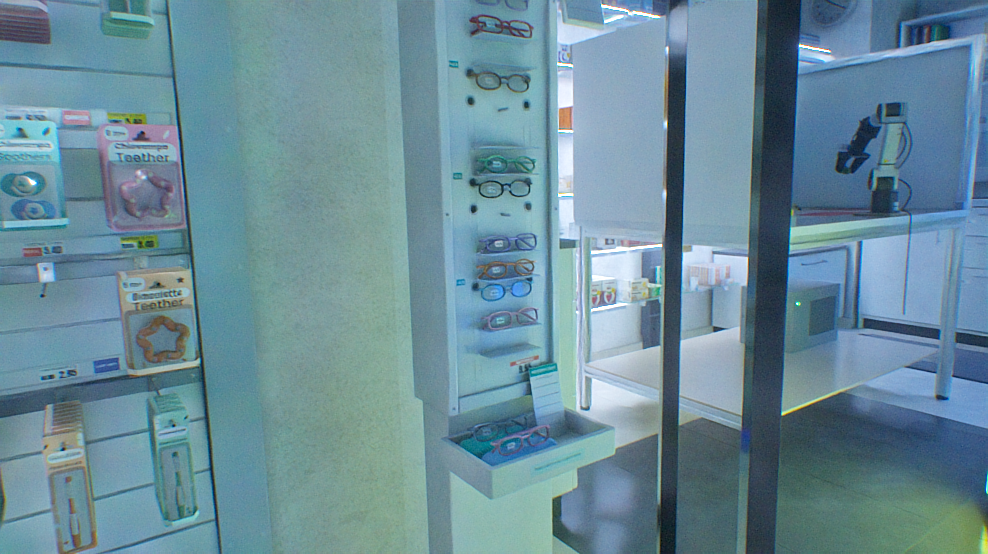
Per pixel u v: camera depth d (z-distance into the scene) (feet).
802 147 11.280
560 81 10.750
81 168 3.580
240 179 3.977
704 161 7.210
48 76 3.447
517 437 3.867
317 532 4.773
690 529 6.234
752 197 1.696
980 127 13.026
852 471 7.382
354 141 4.602
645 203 8.024
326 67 4.423
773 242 1.651
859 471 7.378
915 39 14.016
